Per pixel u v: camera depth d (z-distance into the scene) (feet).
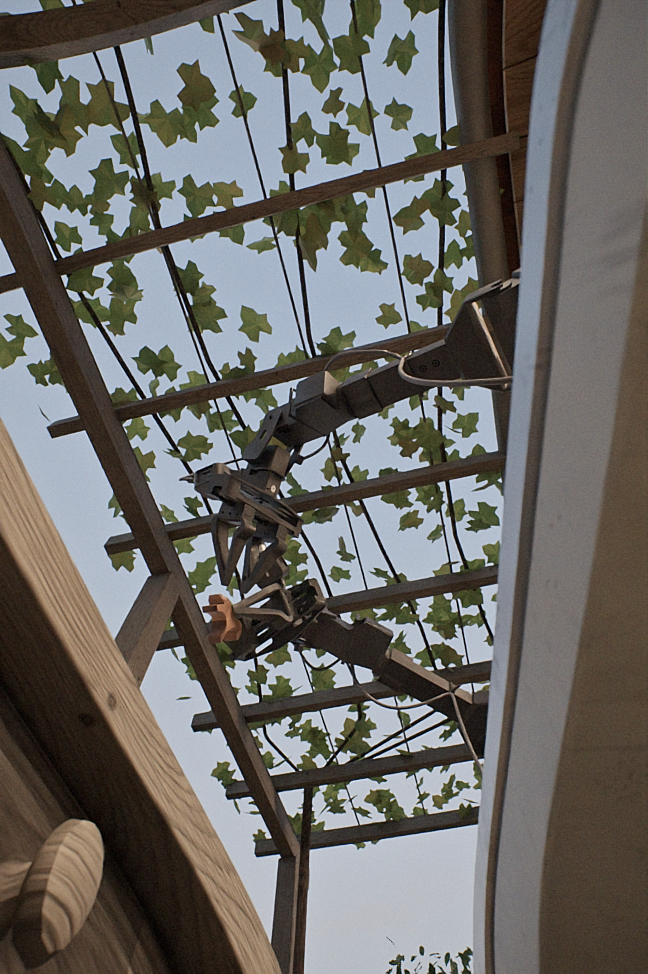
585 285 0.303
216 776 10.384
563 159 0.320
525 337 0.390
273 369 6.663
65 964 0.739
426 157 5.597
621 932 0.456
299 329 6.589
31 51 5.337
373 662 2.514
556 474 0.363
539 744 0.429
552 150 0.321
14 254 5.639
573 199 0.309
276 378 6.576
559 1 0.318
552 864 0.430
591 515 0.315
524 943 0.520
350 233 6.139
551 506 0.375
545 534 0.390
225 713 8.371
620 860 0.425
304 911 8.779
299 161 5.964
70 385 6.228
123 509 6.897
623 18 0.266
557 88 0.312
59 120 5.848
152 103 5.716
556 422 0.358
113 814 0.826
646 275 0.248
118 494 6.808
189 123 5.865
